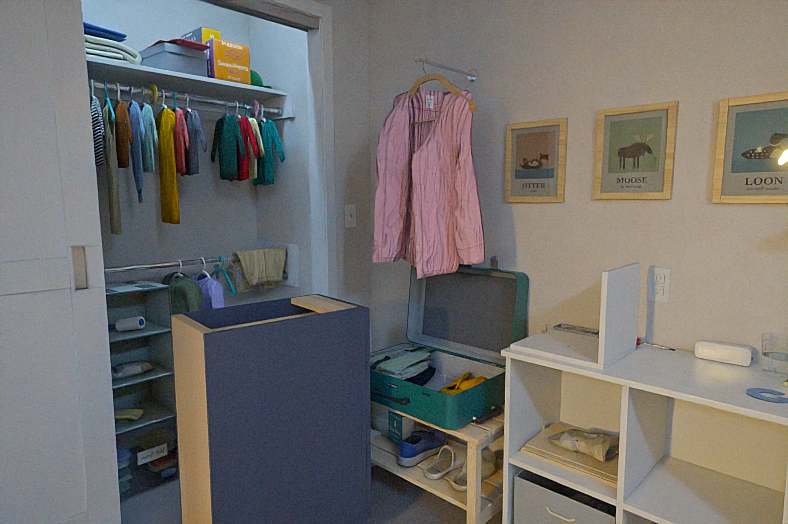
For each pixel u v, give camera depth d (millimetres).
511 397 1684
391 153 2006
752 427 1551
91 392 1754
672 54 1624
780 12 1438
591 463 1624
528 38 1946
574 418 1935
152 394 2427
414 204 1888
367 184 2587
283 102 2671
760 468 1548
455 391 1915
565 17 1843
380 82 2487
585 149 1837
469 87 2144
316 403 1634
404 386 1853
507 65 2015
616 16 1726
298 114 2626
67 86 1630
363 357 1738
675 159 1644
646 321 1750
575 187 1874
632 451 1481
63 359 1692
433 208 1908
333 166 2402
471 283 2196
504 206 2083
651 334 1744
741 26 1499
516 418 1721
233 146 2416
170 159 2226
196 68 2326
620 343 1551
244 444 1487
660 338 1725
